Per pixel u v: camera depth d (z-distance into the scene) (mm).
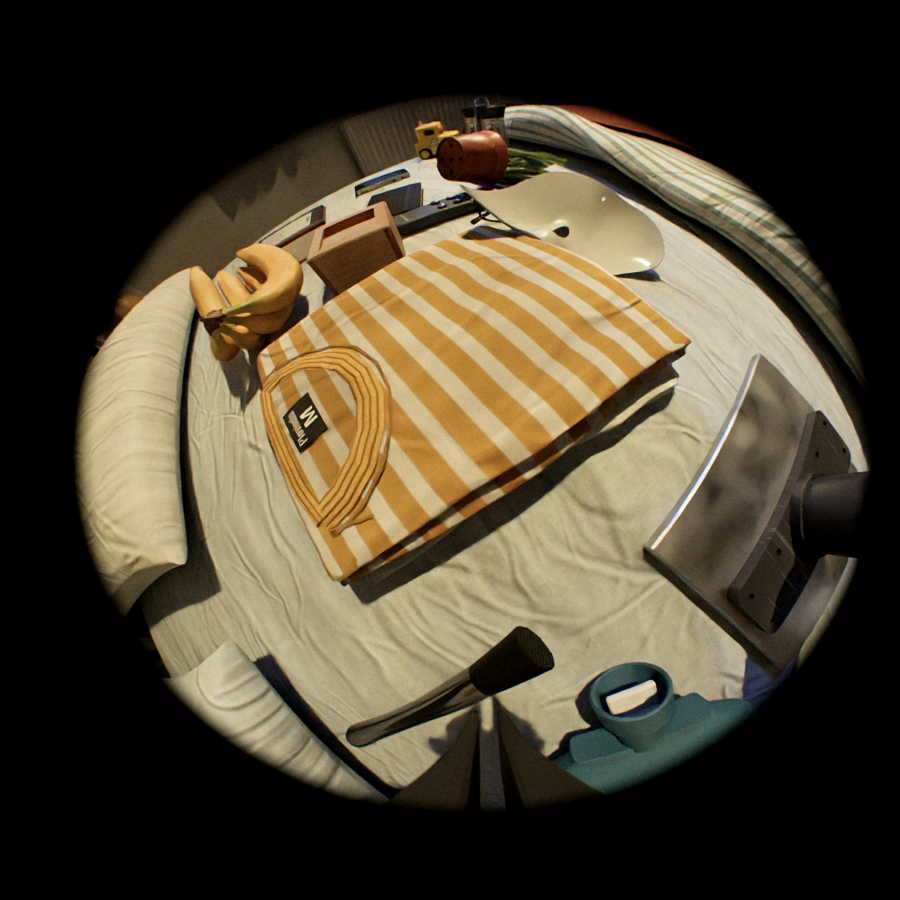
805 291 108
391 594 146
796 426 116
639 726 66
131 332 151
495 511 149
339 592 150
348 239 150
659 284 168
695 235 179
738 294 156
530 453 116
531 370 125
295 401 135
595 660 120
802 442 110
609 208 151
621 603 126
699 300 160
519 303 131
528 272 137
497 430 118
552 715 112
